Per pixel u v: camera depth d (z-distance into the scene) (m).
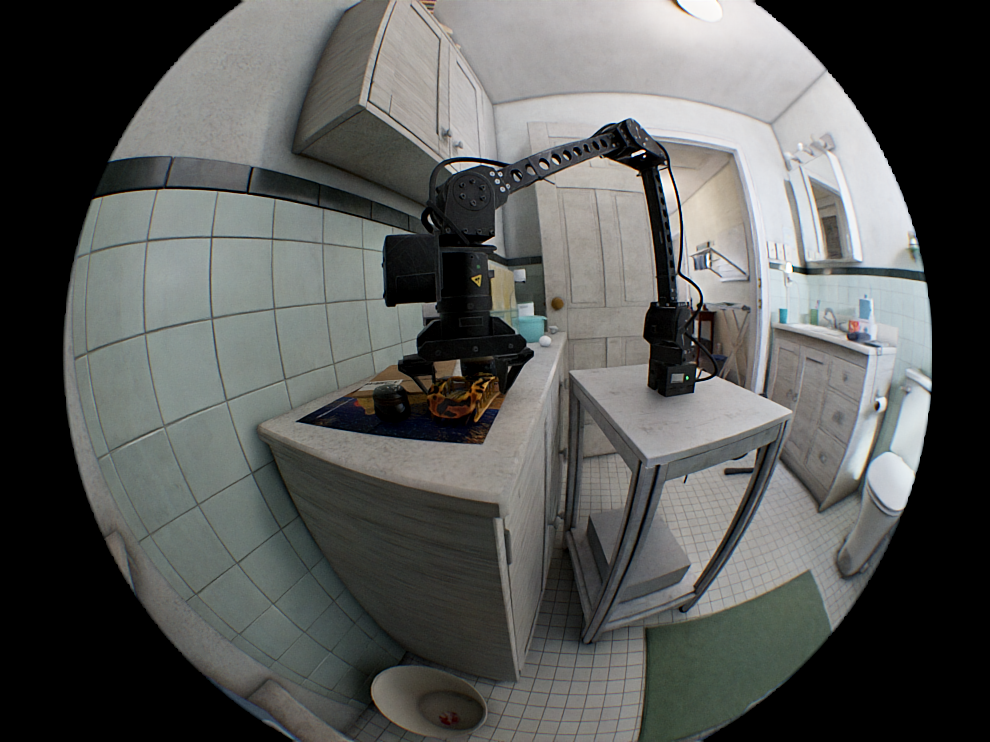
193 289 0.178
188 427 0.167
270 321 0.309
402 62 0.288
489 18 0.570
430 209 0.244
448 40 0.413
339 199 0.413
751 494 0.364
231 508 0.202
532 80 1.121
